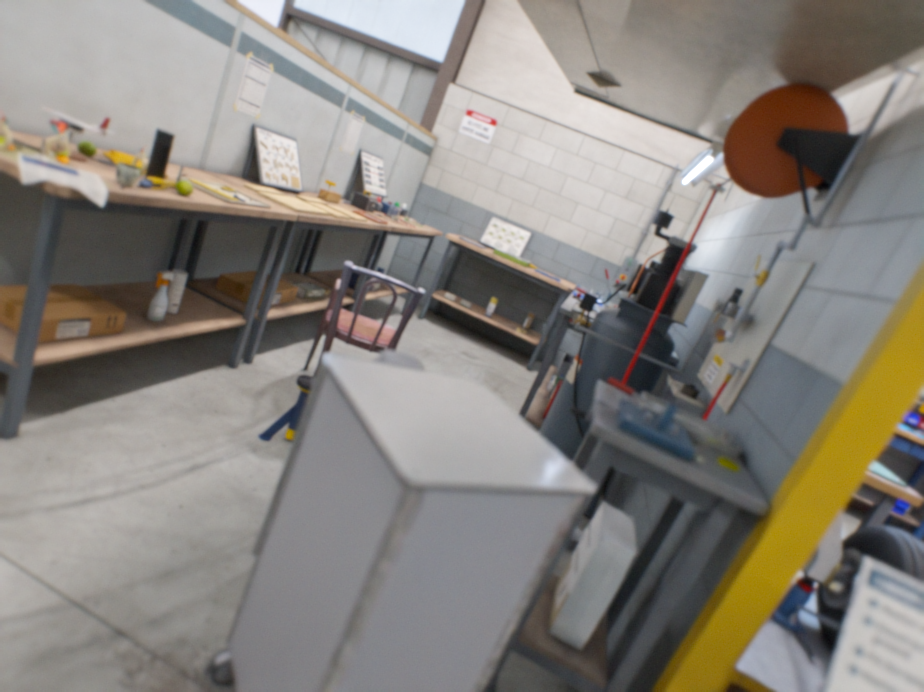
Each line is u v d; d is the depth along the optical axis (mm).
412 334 4977
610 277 5610
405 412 1057
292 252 4165
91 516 1687
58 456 1867
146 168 2141
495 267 5897
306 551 1105
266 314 3031
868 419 1196
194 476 2042
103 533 1646
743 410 1785
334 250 4792
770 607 1312
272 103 3230
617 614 1880
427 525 903
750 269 2488
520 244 5701
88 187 1673
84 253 2507
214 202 2236
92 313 2086
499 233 5748
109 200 1755
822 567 1832
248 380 2916
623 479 3029
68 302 2093
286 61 3182
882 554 1761
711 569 1481
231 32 2726
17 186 2107
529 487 966
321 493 1096
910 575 1657
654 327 2633
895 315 1182
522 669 1792
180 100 2624
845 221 1688
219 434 2354
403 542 894
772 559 1294
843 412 1206
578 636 1632
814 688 1601
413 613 983
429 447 958
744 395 1838
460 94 5705
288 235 2898
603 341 2676
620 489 2987
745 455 1608
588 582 1595
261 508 2022
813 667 1701
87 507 1713
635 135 5478
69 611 1386
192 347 3019
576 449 2754
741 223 3120
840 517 1793
